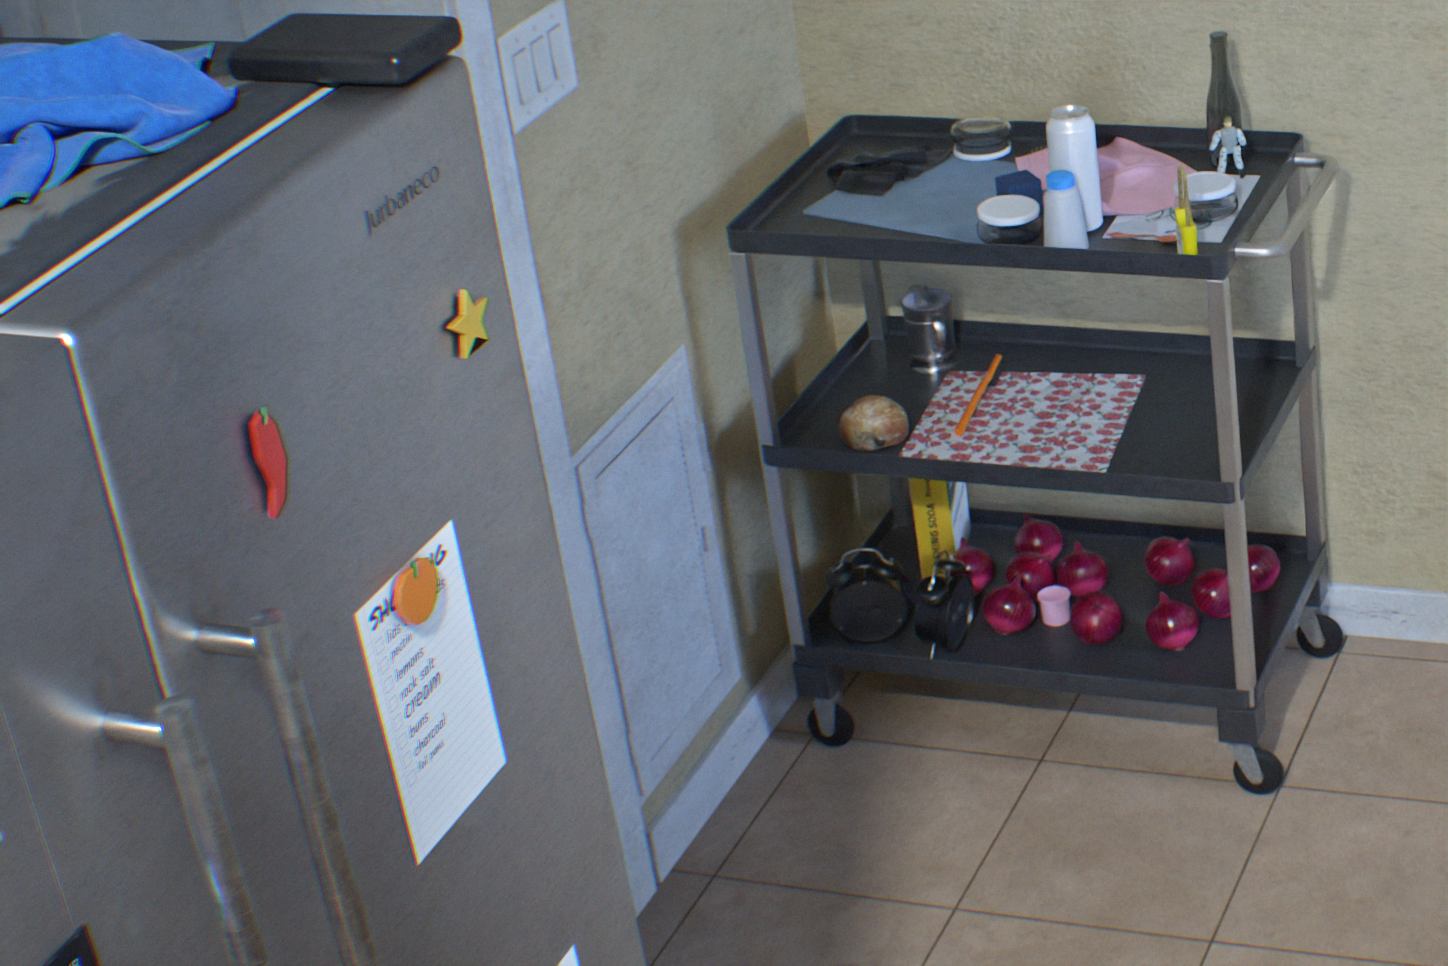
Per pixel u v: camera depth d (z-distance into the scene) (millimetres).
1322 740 4108
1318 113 4005
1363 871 3804
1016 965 3657
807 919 3773
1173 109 4064
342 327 1687
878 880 3848
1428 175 4002
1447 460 4202
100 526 1463
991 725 4197
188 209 1583
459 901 1858
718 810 4026
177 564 1533
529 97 3394
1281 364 4125
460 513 1838
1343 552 4324
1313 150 4033
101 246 1566
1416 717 4148
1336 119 4002
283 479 1619
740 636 4115
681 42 3811
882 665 4034
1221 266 3598
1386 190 4030
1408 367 4149
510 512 1904
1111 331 4202
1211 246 3693
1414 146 3987
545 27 3431
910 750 4146
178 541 1533
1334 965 3618
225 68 1811
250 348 1593
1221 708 3909
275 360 1619
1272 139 3988
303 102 1756
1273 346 4138
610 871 2076
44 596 1418
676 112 3811
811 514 4347
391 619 1758
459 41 1807
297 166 1640
